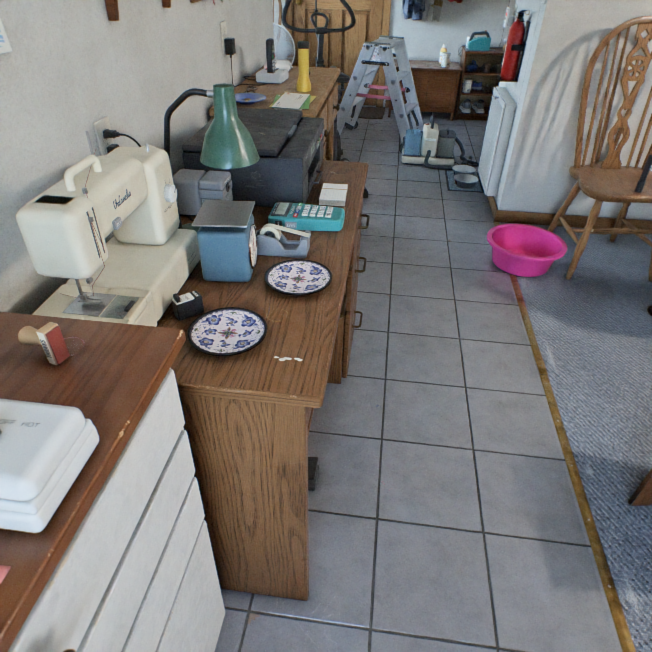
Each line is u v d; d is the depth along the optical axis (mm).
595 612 1311
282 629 1266
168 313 1060
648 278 2639
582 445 1752
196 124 1856
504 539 1469
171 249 1104
